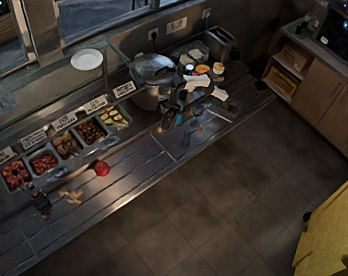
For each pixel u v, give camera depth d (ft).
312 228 7.821
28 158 6.178
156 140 6.950
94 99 5.462
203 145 6.986
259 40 11.694
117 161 6.559
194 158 10.044
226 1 8.449
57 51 5.909
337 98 9.401
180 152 6.827
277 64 11.848
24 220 5.622
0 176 5.877
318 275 6.001
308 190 9.735
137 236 8.452
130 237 8.416
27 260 5.200
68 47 6.228
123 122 7.178
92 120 7.041
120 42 6.945
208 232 8.697
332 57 9.160
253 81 8.324
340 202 6.868
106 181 6.275
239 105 7.707
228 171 9.885
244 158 10.216
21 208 5.695
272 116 11.379
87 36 6.383
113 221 8.627
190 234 8.621
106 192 6.140
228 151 10.315
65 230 5.614
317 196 9.635
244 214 9.097
